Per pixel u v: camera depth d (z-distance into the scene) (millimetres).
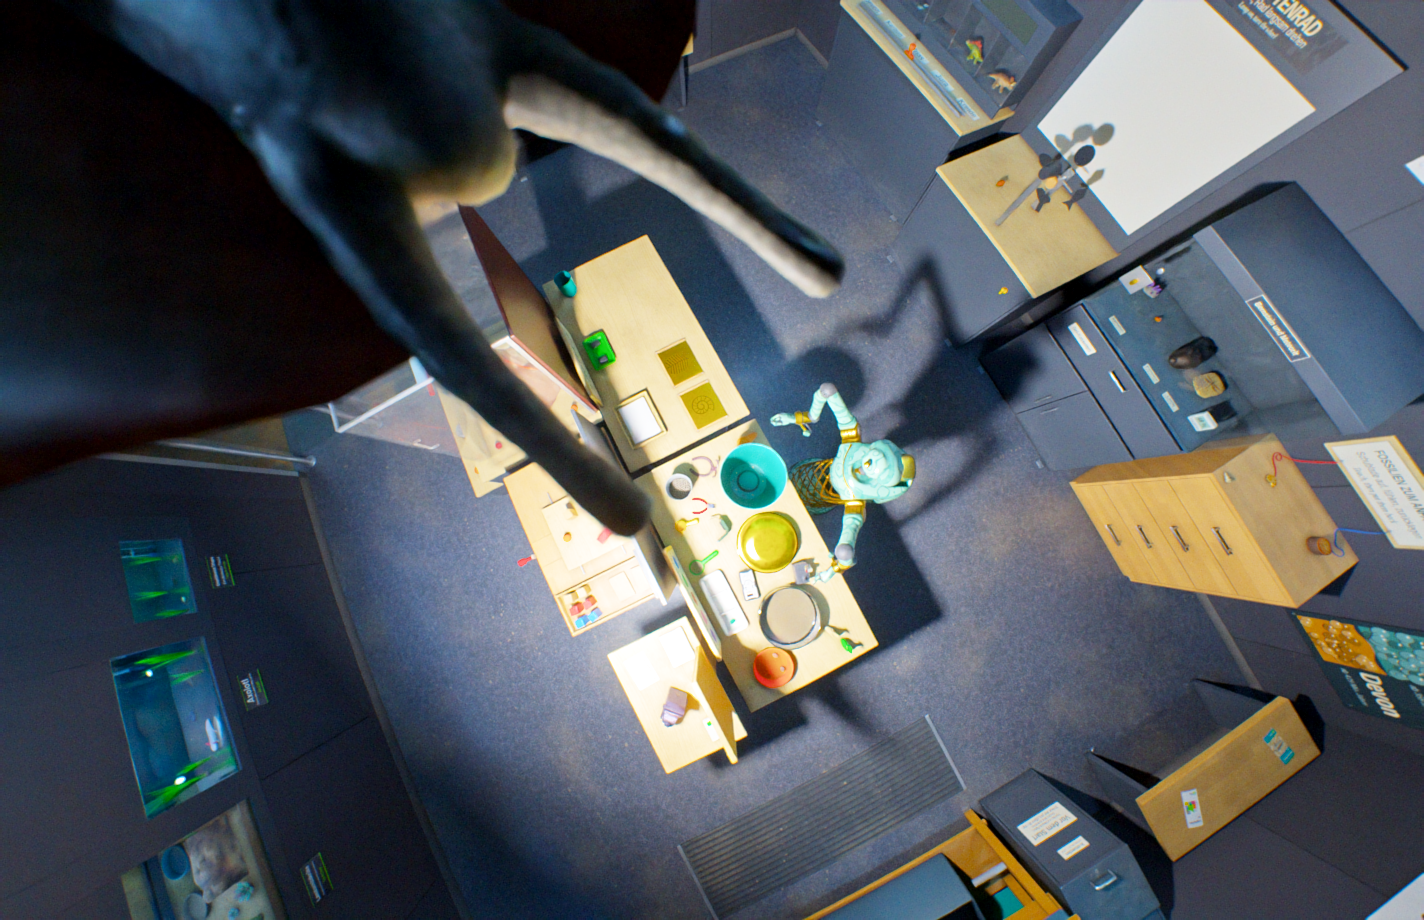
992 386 2629
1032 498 2495
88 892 1068
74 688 1251
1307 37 1097
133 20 142
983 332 2442
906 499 2525
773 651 1719
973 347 2679
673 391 1983
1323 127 1169
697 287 2815
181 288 162
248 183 173
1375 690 1662
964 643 2364
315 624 2254
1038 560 2428
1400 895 1284
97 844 1132
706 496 1845
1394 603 1499
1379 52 998
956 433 2584
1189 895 1621
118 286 153
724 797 2263
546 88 200
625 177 3003
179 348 161
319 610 2321
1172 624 2324
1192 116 1429
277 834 1590
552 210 2975
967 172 2042
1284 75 1177
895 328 2719
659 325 2044
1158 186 1641
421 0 163
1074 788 2188
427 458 2676
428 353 196
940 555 2459
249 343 171
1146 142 1602
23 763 1074
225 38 141
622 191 2981
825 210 2894
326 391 179
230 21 138
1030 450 2548
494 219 2984
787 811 2233
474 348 203
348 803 1924
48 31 144
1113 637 2328
